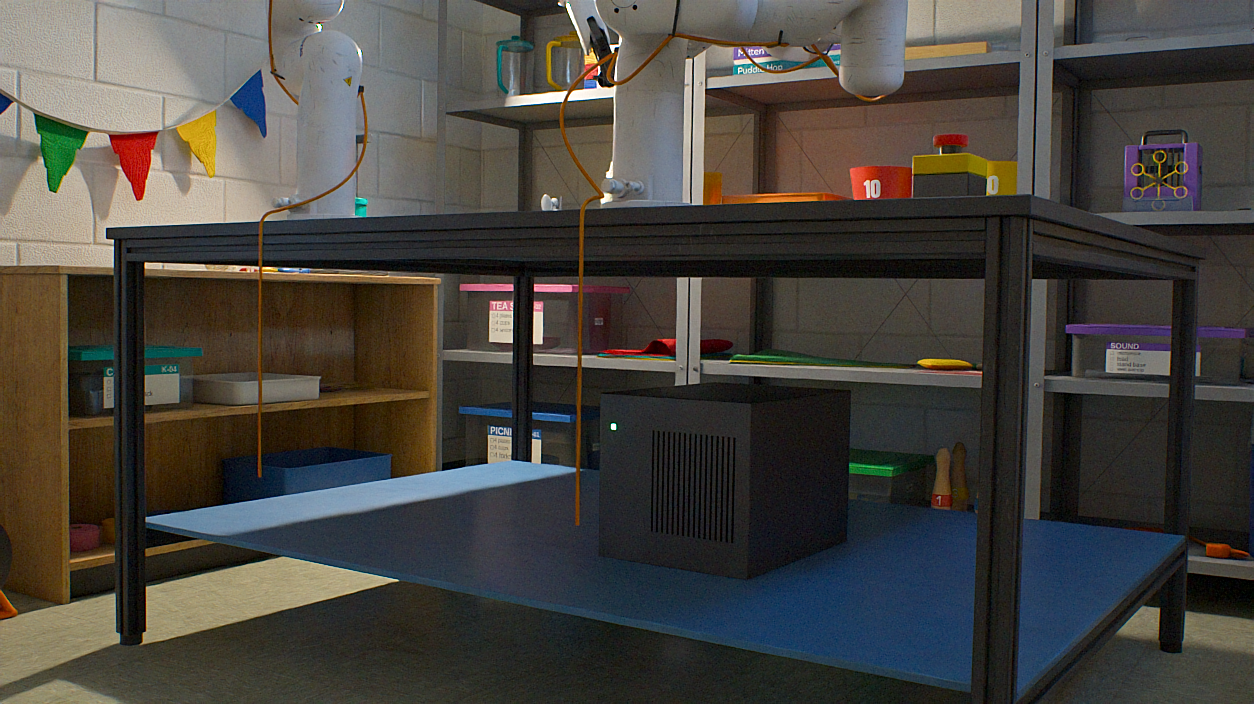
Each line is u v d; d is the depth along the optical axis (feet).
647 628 5.303
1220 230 9.621
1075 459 10.293
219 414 9.384
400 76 12.565
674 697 6.588
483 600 8.645
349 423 11.987
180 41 10.229
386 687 6.666
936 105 10.925
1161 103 9.912
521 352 10.431
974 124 10.746
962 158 4.469
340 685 6.682
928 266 8.366
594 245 5.246
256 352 10.947
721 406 6.172
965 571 6.391
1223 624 8.227
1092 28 10.109
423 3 12.833
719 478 6.191
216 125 10.591
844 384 11.482
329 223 6.135
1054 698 6.637
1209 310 9.758
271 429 11.131
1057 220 4.463
